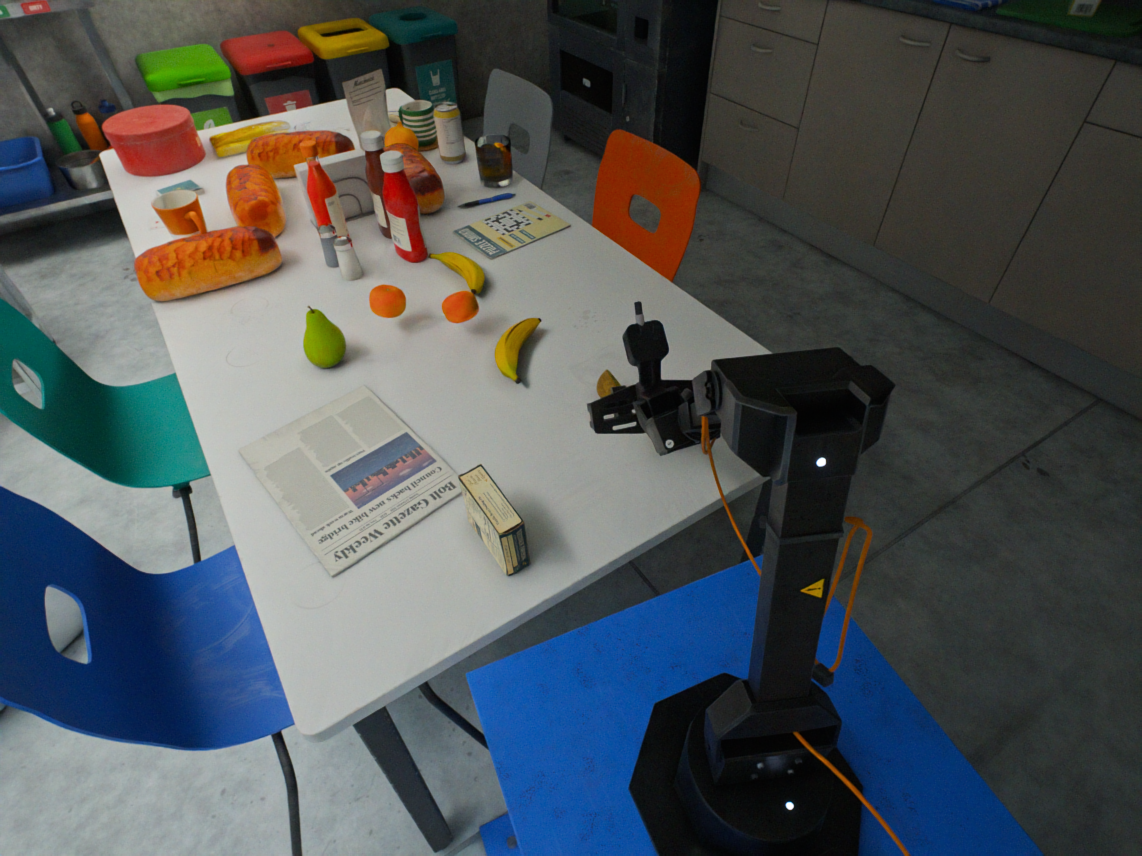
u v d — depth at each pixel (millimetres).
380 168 1299
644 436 965
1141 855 1207
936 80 2024
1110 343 1911
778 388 392
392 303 1109
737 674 711
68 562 955
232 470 942
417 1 3340
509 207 1488
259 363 1113
